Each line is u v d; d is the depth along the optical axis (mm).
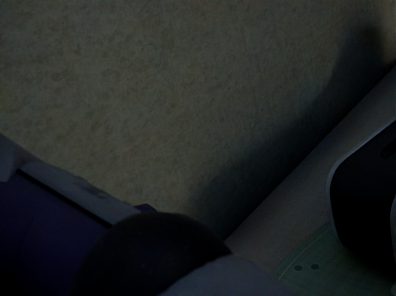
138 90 269
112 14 250
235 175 346
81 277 55
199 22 298
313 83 409
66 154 240
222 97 323
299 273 273
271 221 326
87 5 238
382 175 231
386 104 425
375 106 429
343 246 282
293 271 275
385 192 224
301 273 272
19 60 216
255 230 324
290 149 396
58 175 72
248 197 361
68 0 230
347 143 386
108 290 53
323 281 263
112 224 61
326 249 283
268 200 353
